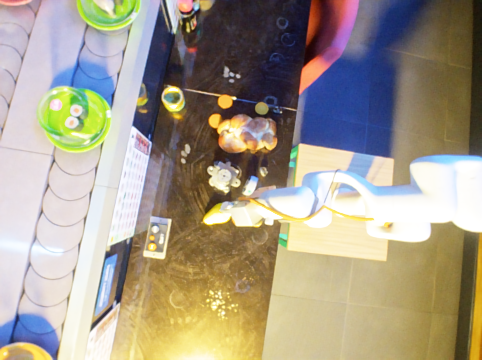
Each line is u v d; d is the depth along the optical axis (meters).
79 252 0.604
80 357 0.613
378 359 1.685
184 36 1.015
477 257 1.735
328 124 1.813
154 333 0.895
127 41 0.661
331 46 0.962
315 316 1.671
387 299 1.731
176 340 0.900
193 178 0.963
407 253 1.778
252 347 0.924
